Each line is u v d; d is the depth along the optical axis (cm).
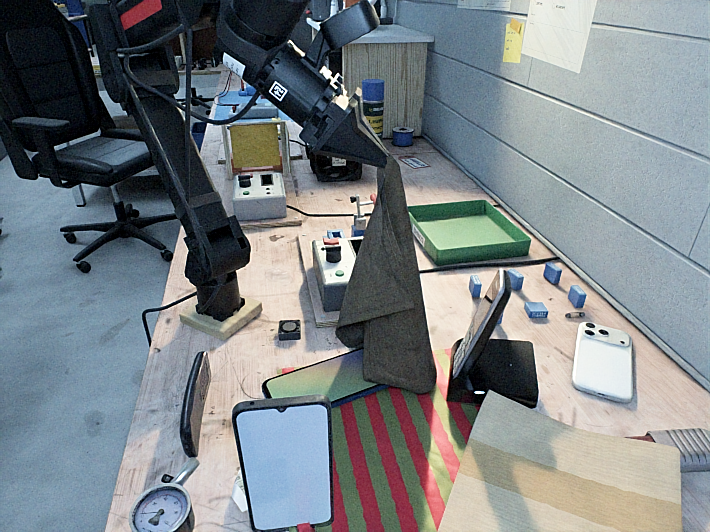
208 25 46.9
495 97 113.0
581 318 75.6
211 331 70.9
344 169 126.3
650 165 69.5
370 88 138.4
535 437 54.6
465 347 59.3
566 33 85.0
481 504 48.2
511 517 47.0
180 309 77.3
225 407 59.7
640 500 48.0
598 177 80.7
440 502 48.8
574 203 87.8
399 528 46.4
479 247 89.0
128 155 227.8
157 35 57.1
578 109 84.5
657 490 48.4
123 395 166.7
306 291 81.9
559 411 59.2
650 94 68.3
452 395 57.8
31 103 219.9
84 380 172.8
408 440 55.4
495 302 53.0
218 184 124.3
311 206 112.4
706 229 61.5
